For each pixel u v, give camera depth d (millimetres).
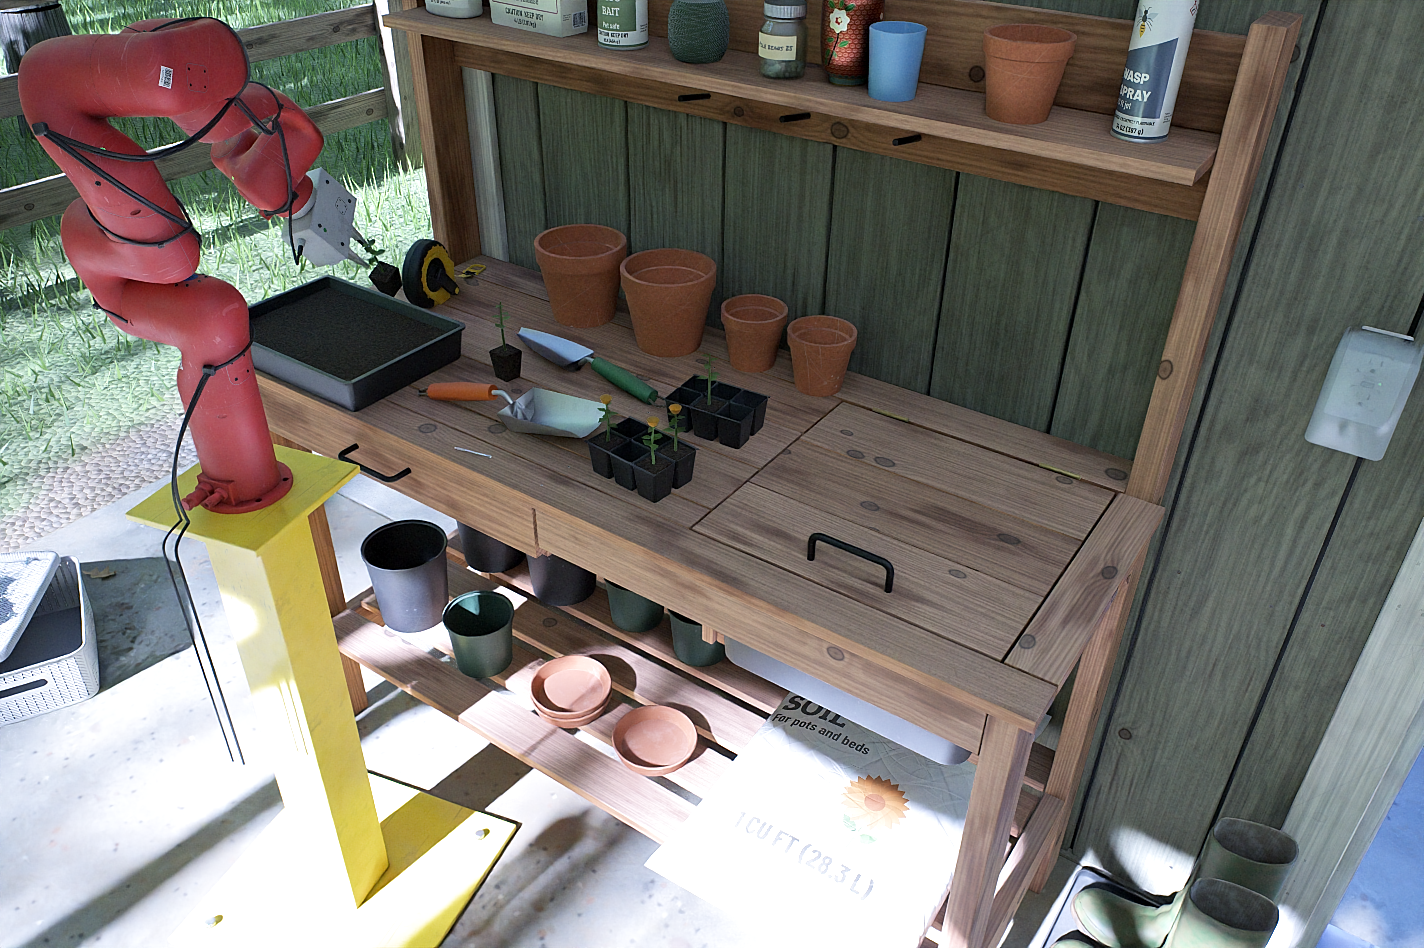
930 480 1563
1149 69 1259
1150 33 1241
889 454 1619
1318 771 1676
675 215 1927
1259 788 1774
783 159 1750
